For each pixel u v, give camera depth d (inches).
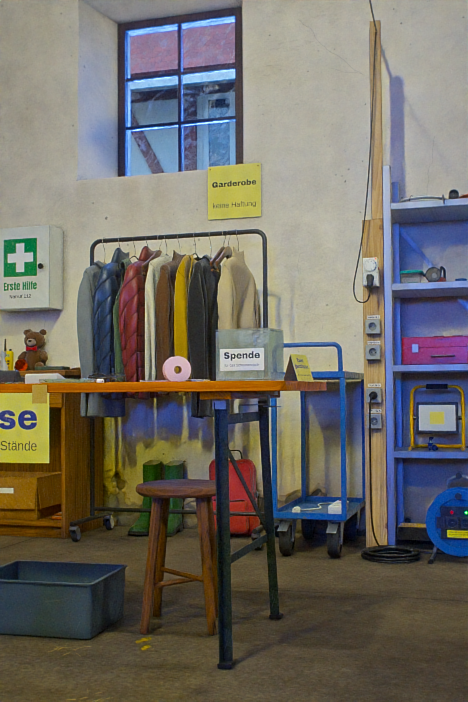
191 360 165.77
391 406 161.93
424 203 161.52
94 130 205.70
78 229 199.24
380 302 163.33
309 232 183.56
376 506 162.27
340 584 133.56
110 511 188.17
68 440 179.49
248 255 187.26
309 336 182.79
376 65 165.06
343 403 154.08
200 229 190.62
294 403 183.22
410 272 162.69
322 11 184.51
